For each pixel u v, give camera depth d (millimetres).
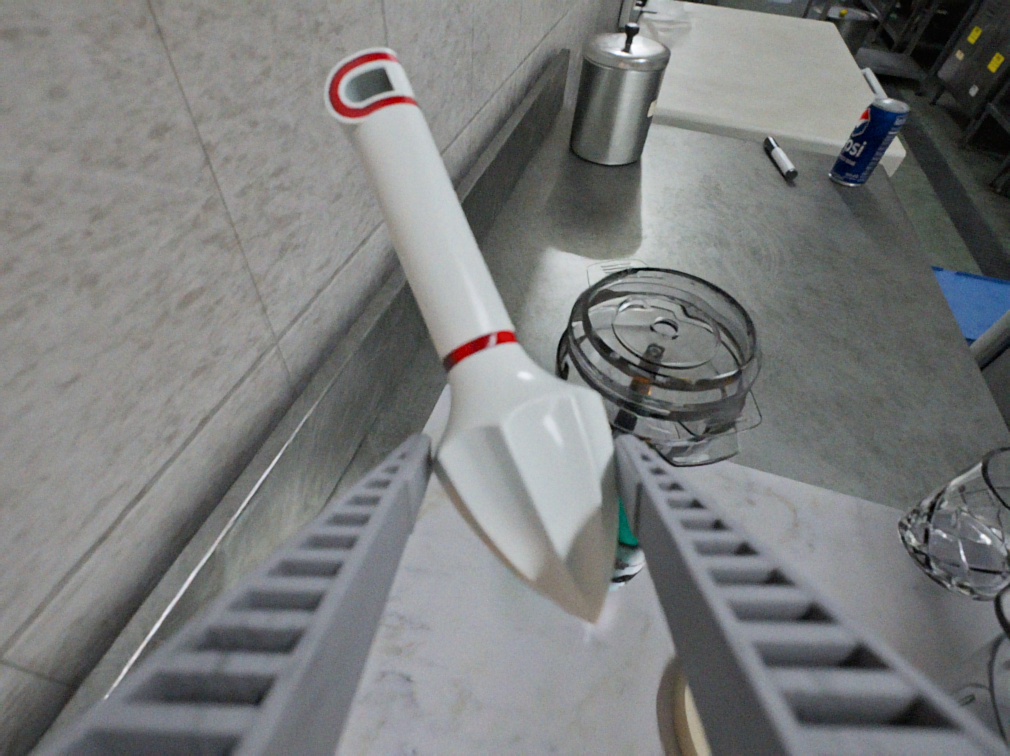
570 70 1145
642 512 115
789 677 62
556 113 959
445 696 326
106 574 249
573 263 654
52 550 217
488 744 311
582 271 643
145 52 199
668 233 715
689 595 83
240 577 316
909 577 398
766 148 920
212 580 288
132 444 243
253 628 72
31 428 195
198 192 241
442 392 496
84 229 194
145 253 223
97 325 210
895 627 371
